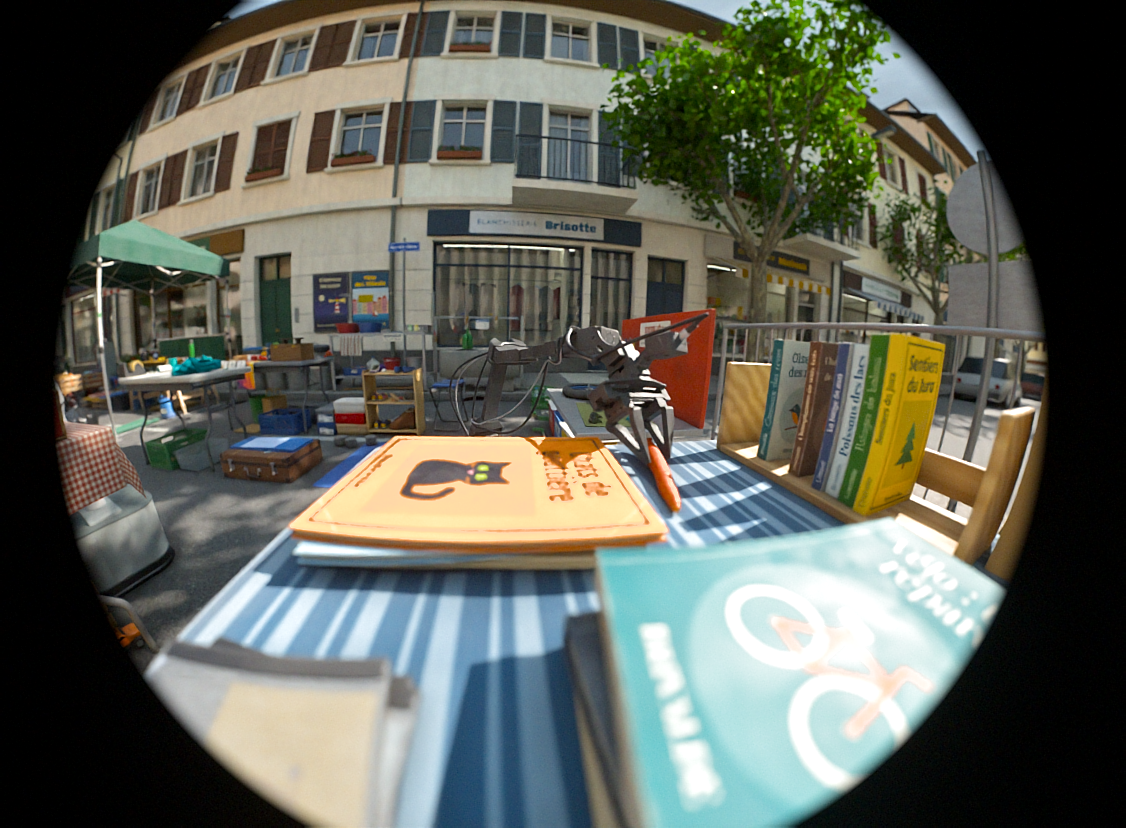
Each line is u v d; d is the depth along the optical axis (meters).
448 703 0.112
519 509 0.230
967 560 0.122
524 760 0.088
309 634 0.134
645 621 0.103
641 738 0.060
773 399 0.378
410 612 0.166
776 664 0.076
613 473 0.299
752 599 0.108
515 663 0.138
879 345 0.224
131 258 1.671
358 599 0.169
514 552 0.204
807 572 0.117
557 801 0.071
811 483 0.312
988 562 0.121
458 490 0.255
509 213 6.012
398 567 0.201
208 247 5.058
